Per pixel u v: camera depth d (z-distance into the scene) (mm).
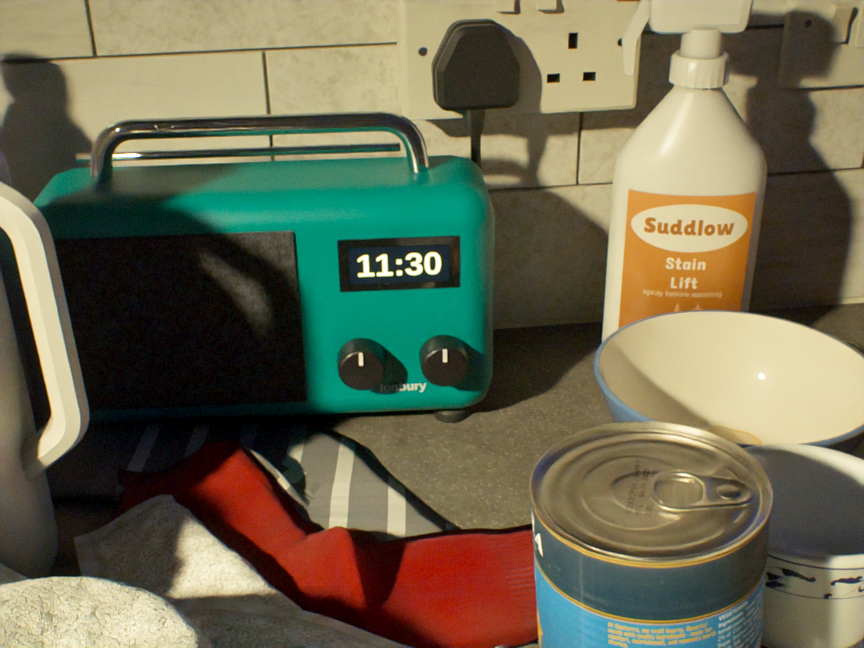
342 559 491
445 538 538
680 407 629
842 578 426
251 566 501
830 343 599
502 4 619
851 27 684
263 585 487
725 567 364
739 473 401
